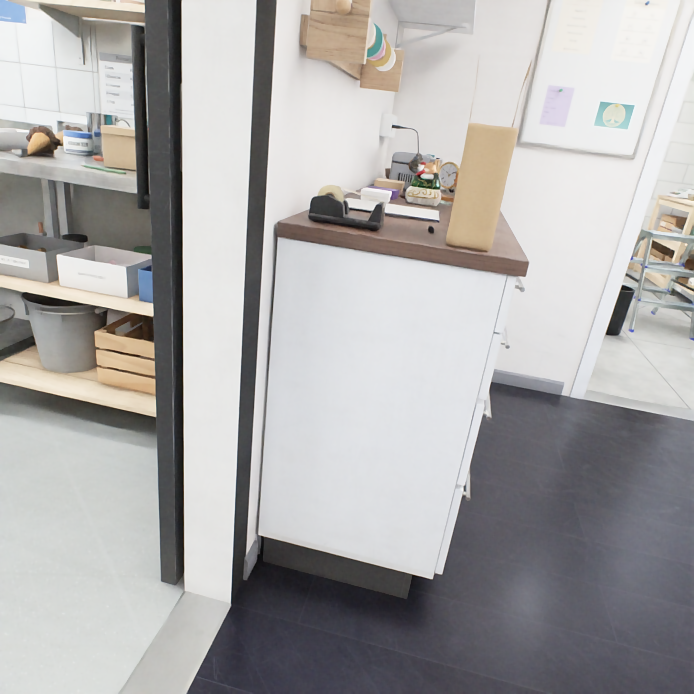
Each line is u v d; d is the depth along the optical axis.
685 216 5.807
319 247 1.031
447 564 1.445
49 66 1.921
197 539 1.189
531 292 2.435
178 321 1.008
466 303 1.010
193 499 1.147
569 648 1.242
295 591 1.300
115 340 1.712
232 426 1.054
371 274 1.029
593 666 1.205
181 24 0.829
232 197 0.881
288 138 1.019
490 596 1.359
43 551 1.321
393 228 1.110
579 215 2.273
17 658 1.065
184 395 1.051
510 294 0.988
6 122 2.021
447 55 2.161
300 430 1.197
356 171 1.748
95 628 1.145
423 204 1.578
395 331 1.061
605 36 2.017
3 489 1.508
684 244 4.884
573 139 2.165
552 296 2.421
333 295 1.061
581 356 2.493
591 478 1.925
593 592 1.414
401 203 1.561
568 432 2.230
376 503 1.226
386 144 2.294
